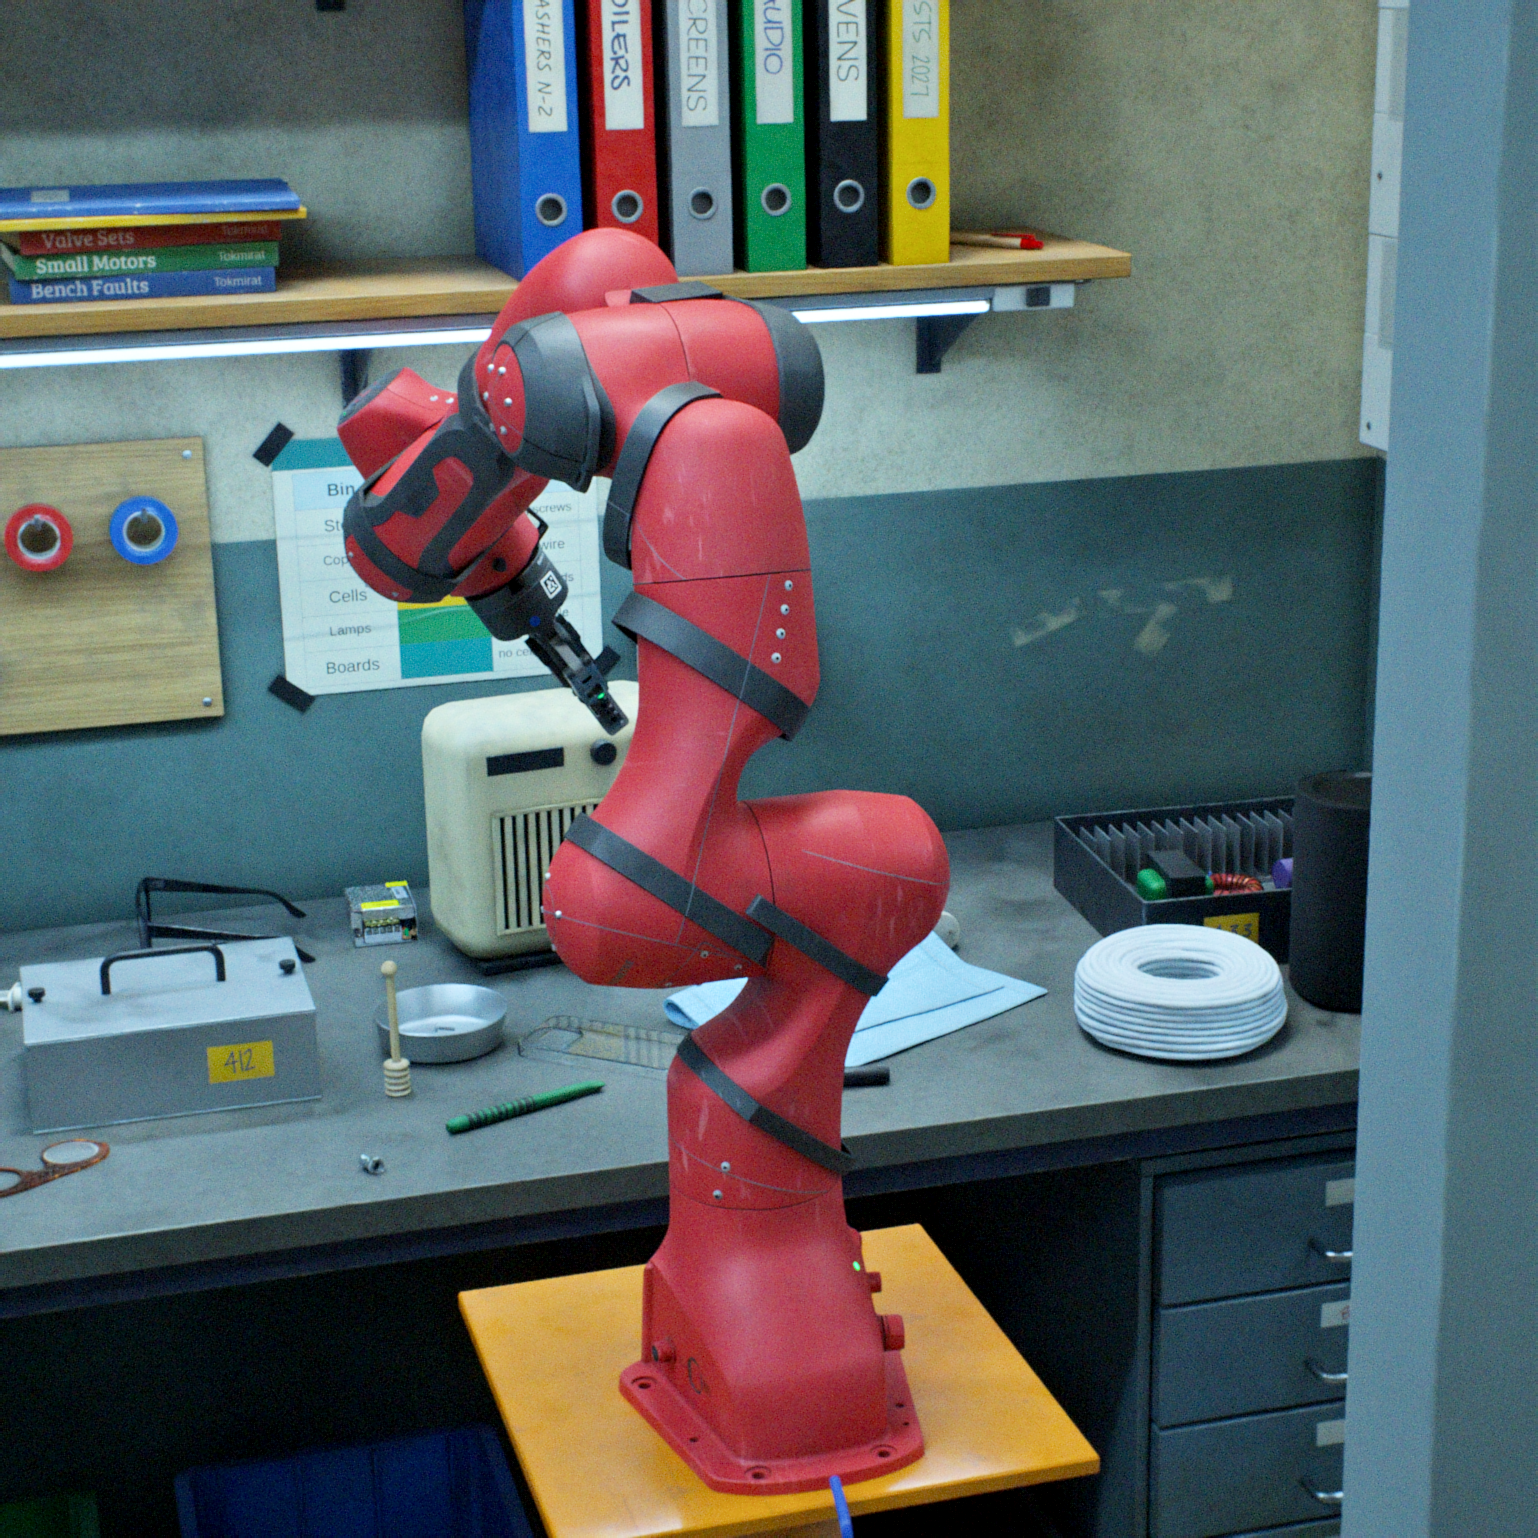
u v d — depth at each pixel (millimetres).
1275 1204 2340
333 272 2436
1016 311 2716
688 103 2322
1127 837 2655
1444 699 666
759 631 1688
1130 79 2684
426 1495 2693
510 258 2378
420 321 2311
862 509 2729
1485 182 627
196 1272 2062
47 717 2558
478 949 2461
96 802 2604
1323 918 2340
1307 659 2905
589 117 2323
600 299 1824
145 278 2285
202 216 2260
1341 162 2765
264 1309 2787
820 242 2387
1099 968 2305
